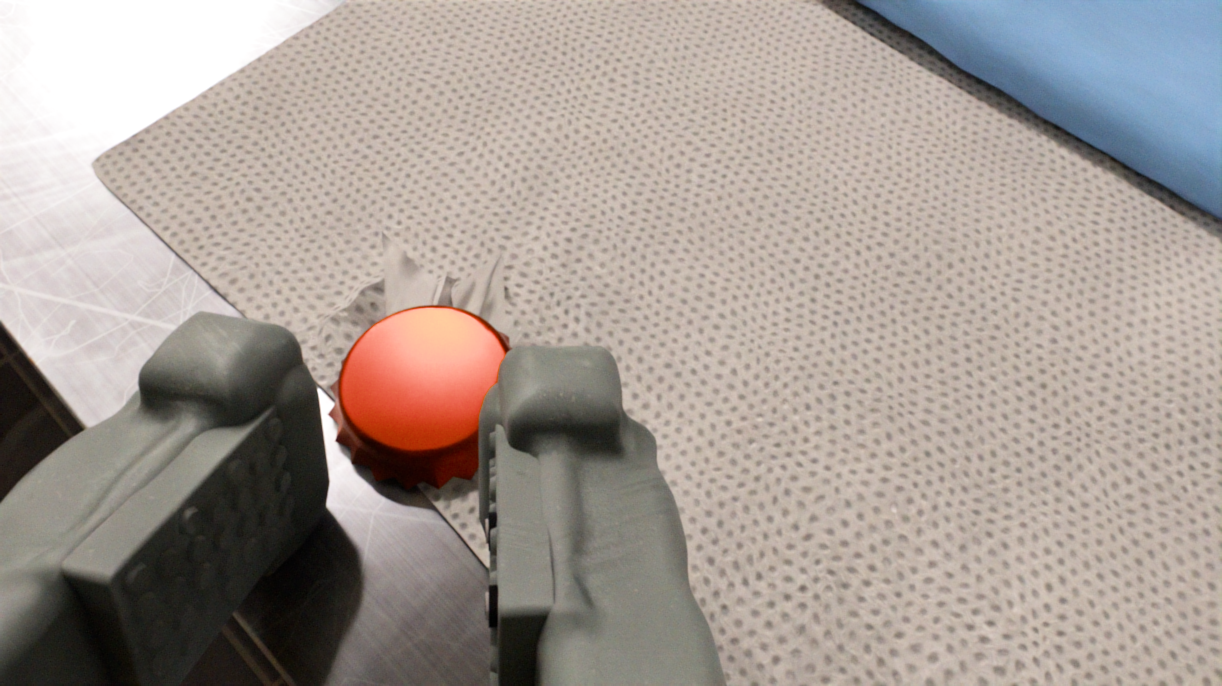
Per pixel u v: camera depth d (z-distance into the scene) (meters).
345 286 0.145
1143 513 0.128
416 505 0.126
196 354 0.099
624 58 0.176
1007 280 0.150
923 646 0.117
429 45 0.176
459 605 0.119
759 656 0.116
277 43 0.176
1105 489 0.130
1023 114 0.171
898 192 0.159
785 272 0.149
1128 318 0.146
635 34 0.179
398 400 0.127
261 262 0.147
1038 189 0.161
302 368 0.108
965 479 0.130
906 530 0.126
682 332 0.142
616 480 0.099
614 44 0.178
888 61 0.178
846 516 0.126
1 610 0.076
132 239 0.149
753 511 0.126
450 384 0.128
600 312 0.144
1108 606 0.121
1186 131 0.155
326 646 0.116
